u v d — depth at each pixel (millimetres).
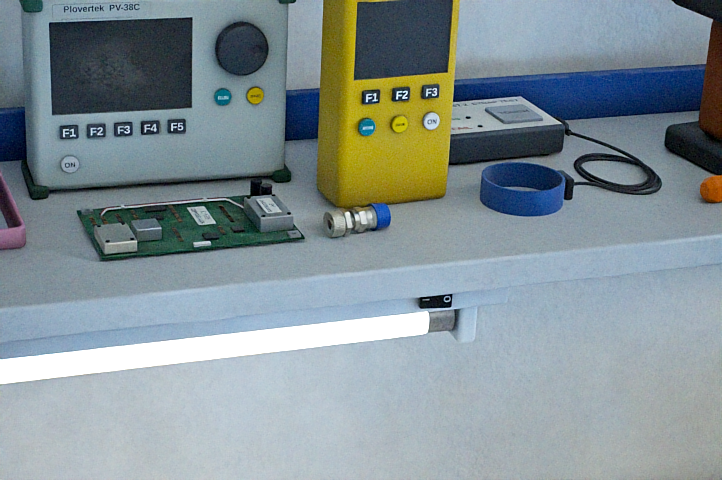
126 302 1042
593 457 1661
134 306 1045
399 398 1550
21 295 1034
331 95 1172
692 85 1447
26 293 1037
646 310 1609
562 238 1164
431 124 1188
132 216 1153
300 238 1132
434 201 1219
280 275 1081
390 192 1200
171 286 1057
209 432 1493
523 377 1590
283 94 1215
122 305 1042
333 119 1174
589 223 1193
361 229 1150
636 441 1672
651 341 1627
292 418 1518
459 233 1164
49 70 1153
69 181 1190
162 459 1487
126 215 1154
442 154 1206
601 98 1420
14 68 1297
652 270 1175
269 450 1523
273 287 1074
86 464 1462
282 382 1498
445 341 1542
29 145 1198
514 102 1362
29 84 1164
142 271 1077
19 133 1253
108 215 1153
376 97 1161
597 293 1581
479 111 1335
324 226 1151
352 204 1191
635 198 1245
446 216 1193
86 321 1037
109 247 1087
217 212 1168
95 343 1082
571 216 1204
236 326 1113
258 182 1186
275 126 1223
